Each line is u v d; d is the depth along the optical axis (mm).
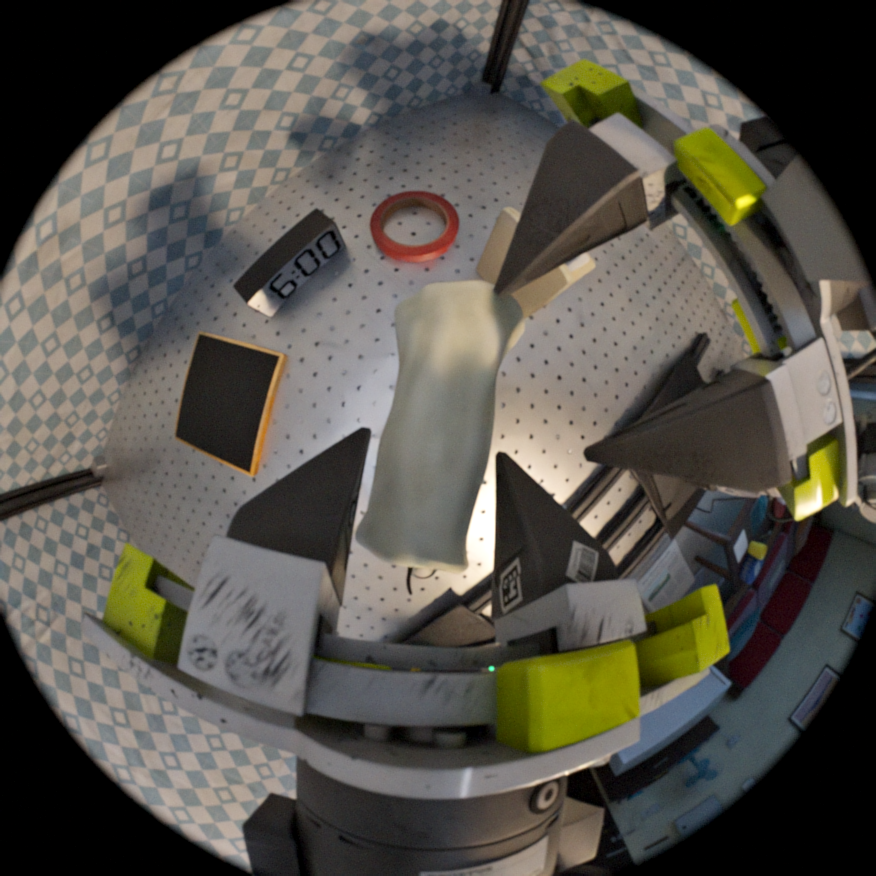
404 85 194
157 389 298
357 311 308
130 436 301
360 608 351
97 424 257
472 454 102
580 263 219
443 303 109
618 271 315
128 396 293
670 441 59
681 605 54
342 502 69
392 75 163
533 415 332
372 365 316
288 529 58
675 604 57
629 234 308
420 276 306
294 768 222
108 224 89
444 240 285
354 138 267
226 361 291
